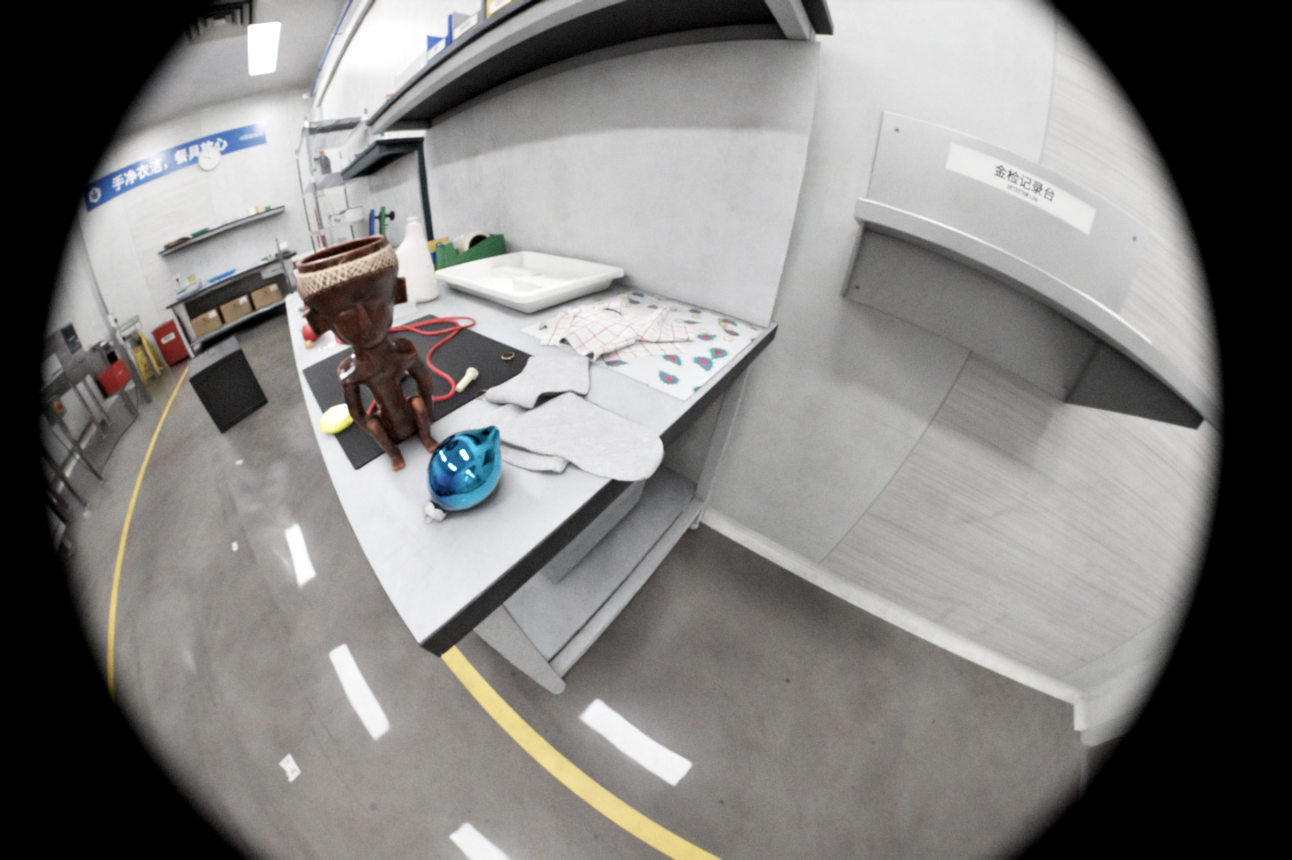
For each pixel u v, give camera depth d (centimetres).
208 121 112.0
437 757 47.0
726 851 34.2
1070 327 28.4
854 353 61.2
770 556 100.7
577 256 81.6
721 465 100.2
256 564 71.6
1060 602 39.5
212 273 206.8
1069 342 29.4
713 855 33.7
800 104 36.4
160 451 93.9
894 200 42.1
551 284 65.6
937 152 32.7
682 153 52.7
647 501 95.5
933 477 59.3
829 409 70.6
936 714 51.0
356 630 67.3
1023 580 47.7
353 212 162.4
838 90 37.0
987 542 53.5
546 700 63.7
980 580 57.1
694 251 62.5
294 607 65.8
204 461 99.5
